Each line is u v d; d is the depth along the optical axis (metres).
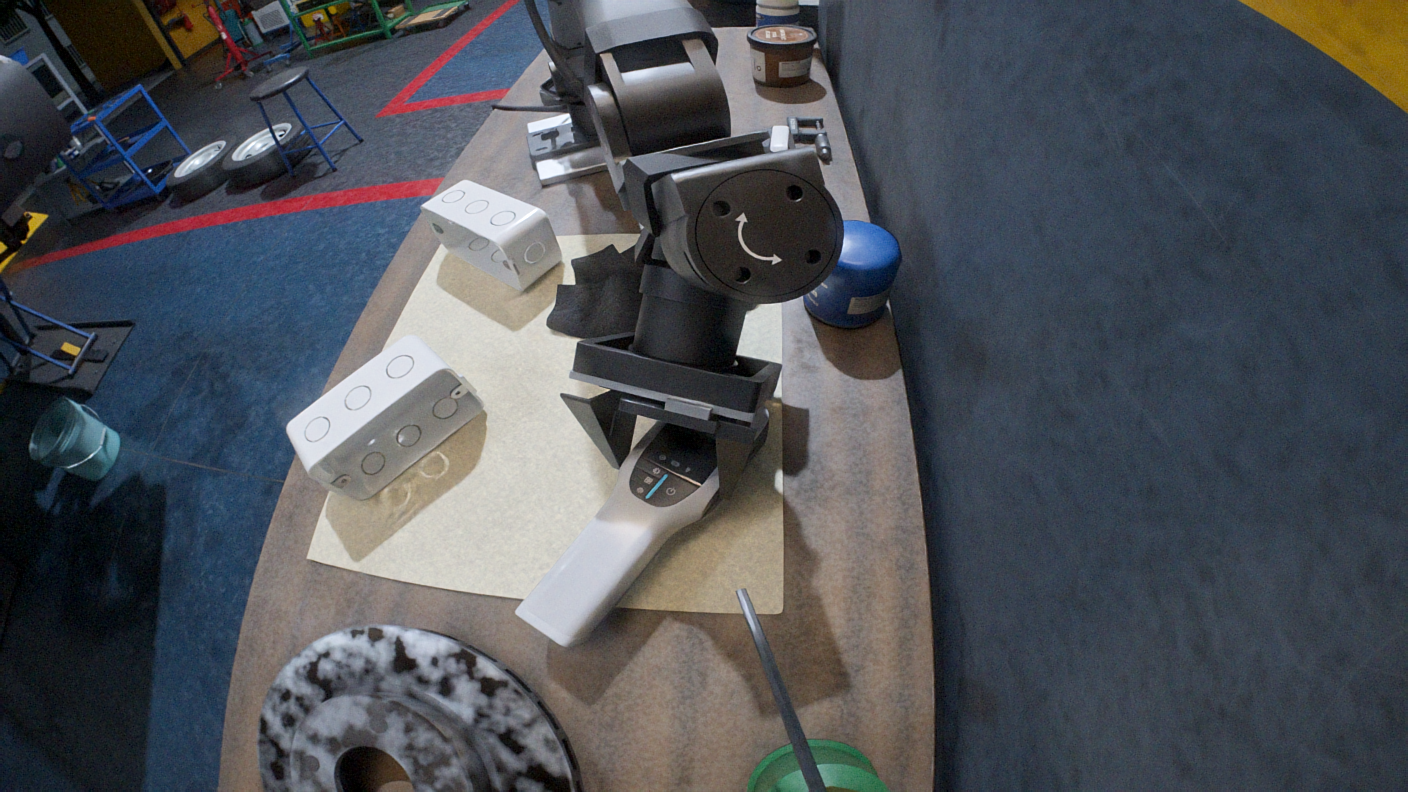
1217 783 0.074
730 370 0.285
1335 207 0.074
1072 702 0.162
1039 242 0.233
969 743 0.240
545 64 0.888
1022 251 0.251
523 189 0.630
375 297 0.534
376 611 0.335
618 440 0.338
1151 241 0.151
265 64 3.880
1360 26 0.050
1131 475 0.160
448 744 0.244
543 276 0.528
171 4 4.912
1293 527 0.085
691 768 0.267
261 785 0.235
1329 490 0.076
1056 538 0.206
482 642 0.323
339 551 0.361
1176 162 0.132
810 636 0.318
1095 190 0.182
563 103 0.603
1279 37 0.076
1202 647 0.105
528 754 0.259
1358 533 0.064
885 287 0.424
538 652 0.319
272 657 0.305
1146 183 0.150
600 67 0.236
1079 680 0.163
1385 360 0.063
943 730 0.282
